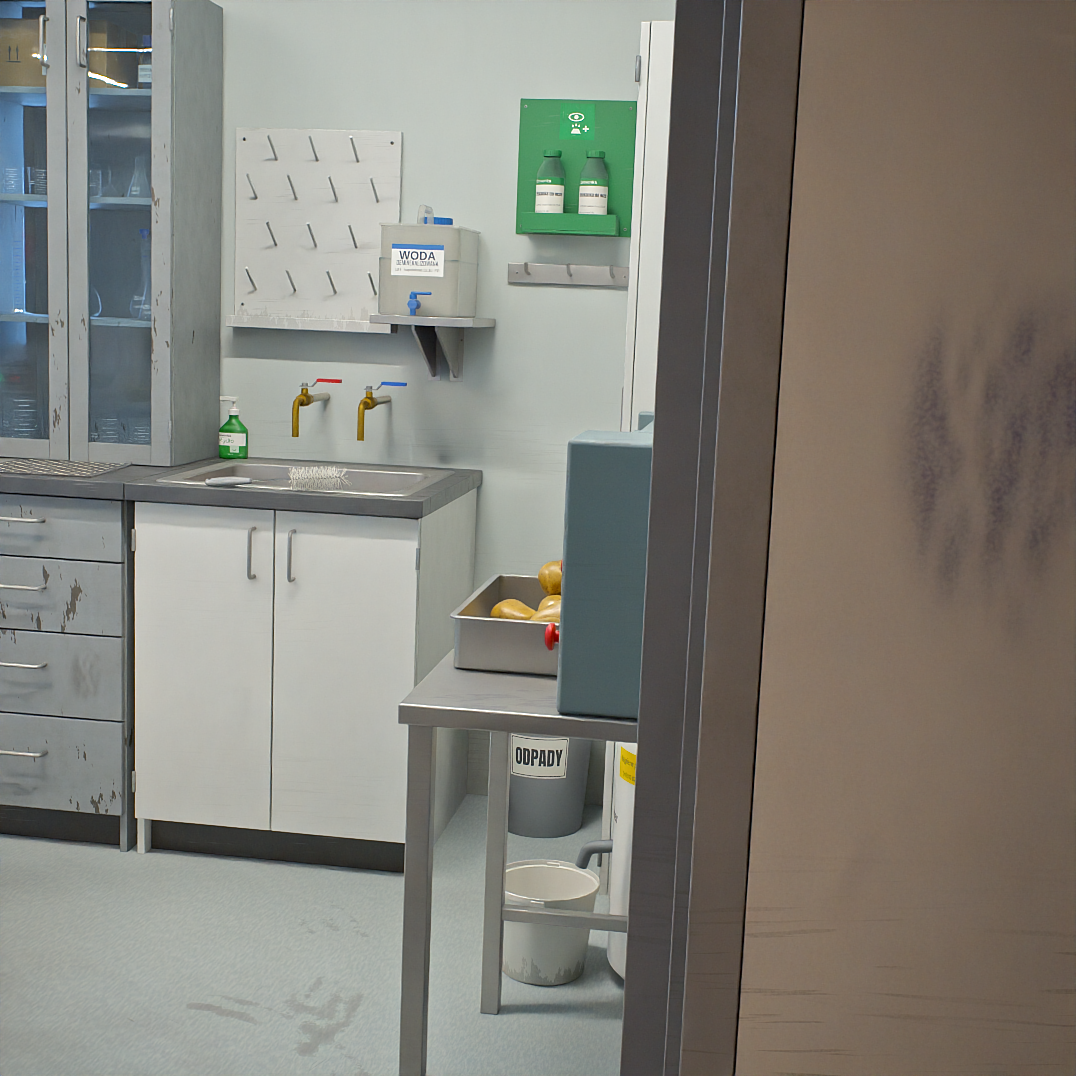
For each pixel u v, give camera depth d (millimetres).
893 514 778
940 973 809
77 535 3504
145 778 3567
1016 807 790
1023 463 764
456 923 3289
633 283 3055
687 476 946
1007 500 768
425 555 3456
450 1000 2924
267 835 3606
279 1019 2818
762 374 777
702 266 925
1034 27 733
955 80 742
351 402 4053
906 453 772
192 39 3739
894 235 757
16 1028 2743
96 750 3576
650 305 3055
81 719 3573
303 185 3973
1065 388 756
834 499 781
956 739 789
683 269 928
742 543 792
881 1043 820
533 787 3809
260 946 3132
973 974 806
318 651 3455
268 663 3478
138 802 3579
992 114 742
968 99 743
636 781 980
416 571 3393
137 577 3496
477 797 4138
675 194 922
